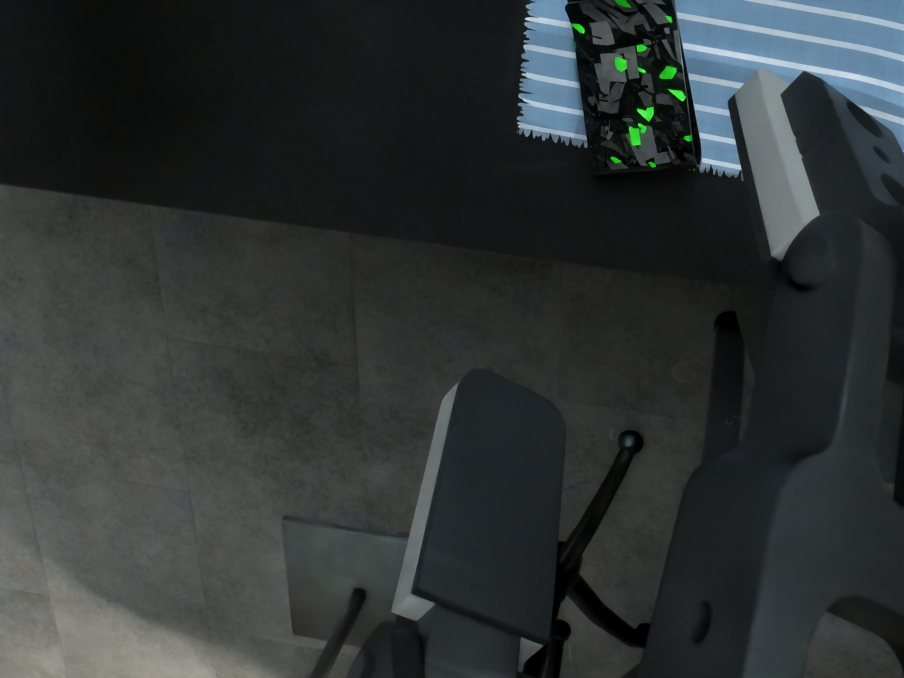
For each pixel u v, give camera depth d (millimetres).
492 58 197
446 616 110
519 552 122
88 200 1167
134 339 1234
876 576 61
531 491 131
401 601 109
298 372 1212
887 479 763
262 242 1149
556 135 200
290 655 1402
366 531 1283
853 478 64
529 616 115
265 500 1299
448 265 1121
